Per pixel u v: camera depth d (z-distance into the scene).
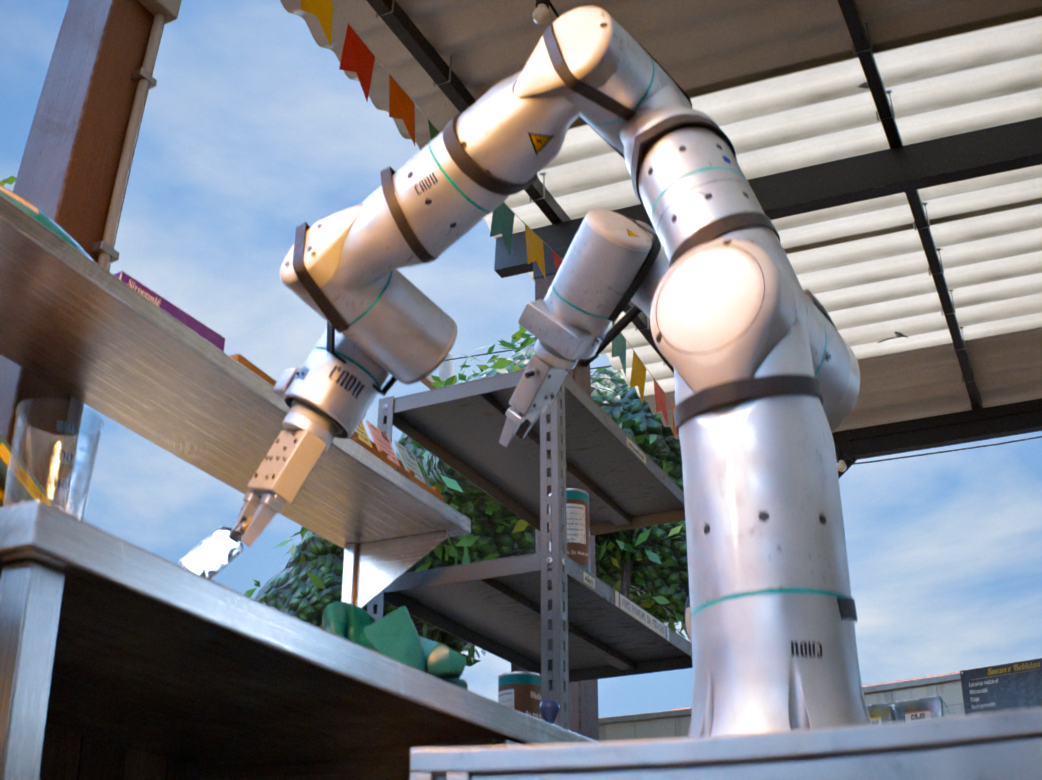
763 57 3.467
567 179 4.056
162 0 2.131
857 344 4.998
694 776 0.694
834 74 3.518
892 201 4.053
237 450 1.901
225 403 1.747
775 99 3.615
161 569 0.982
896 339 5.015
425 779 0.726
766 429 0.897
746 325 0.922
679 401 0.963
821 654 0.817
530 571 2.226
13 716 0.823
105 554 0.925
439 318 1.413
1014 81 3.452
